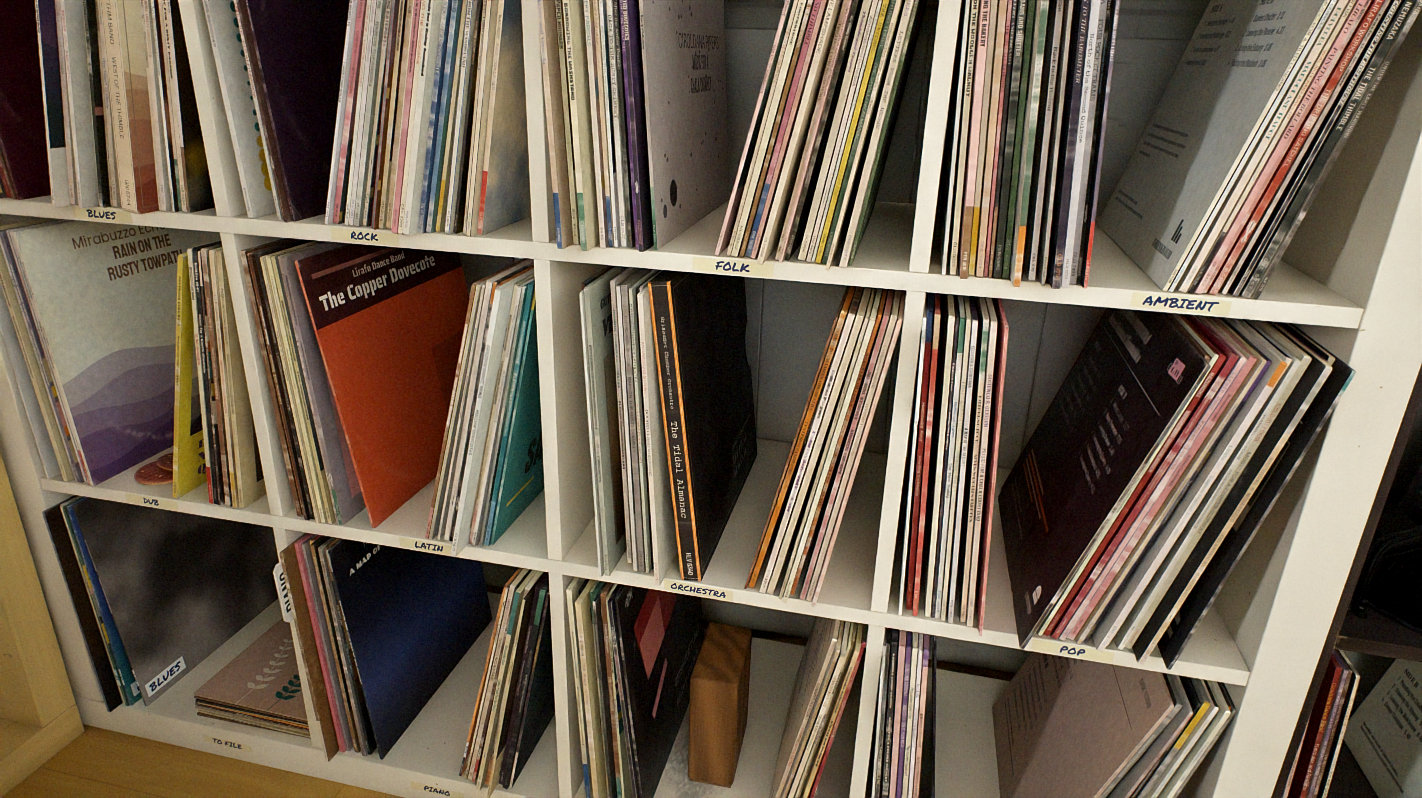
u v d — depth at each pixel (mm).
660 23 783
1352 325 690
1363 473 725
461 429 933
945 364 782
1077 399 975
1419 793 1077
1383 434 711
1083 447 893
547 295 845
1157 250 764
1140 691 908
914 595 870
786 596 889
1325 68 634
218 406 992
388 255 1051
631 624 1003
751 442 1175
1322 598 770
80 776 1164
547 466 915
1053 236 715
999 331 788
